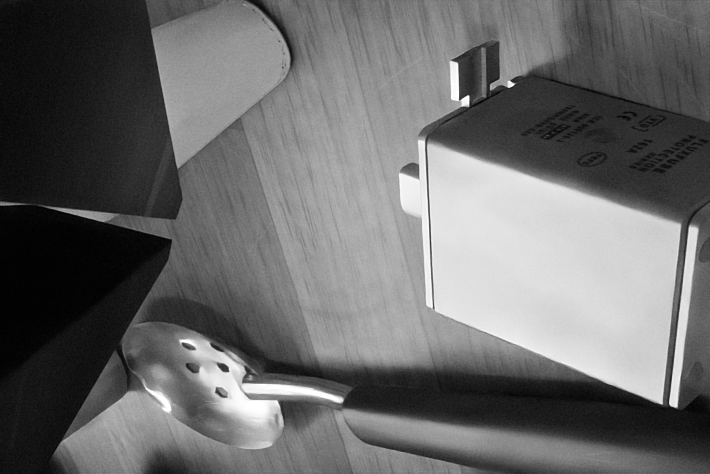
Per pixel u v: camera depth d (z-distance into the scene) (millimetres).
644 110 215
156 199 71
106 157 55
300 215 300
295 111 281
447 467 317
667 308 199
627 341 209
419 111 255
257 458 380
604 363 215
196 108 253
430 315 288
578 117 215
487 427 269
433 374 300
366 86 261
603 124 212
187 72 250
